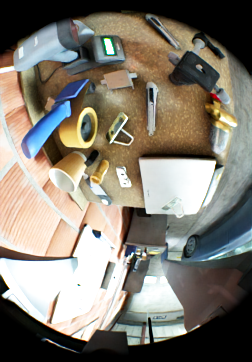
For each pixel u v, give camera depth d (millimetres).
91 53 98
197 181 269
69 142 226
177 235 2662
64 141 225
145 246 1384
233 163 840
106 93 207
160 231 1502
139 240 1482
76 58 96
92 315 499
